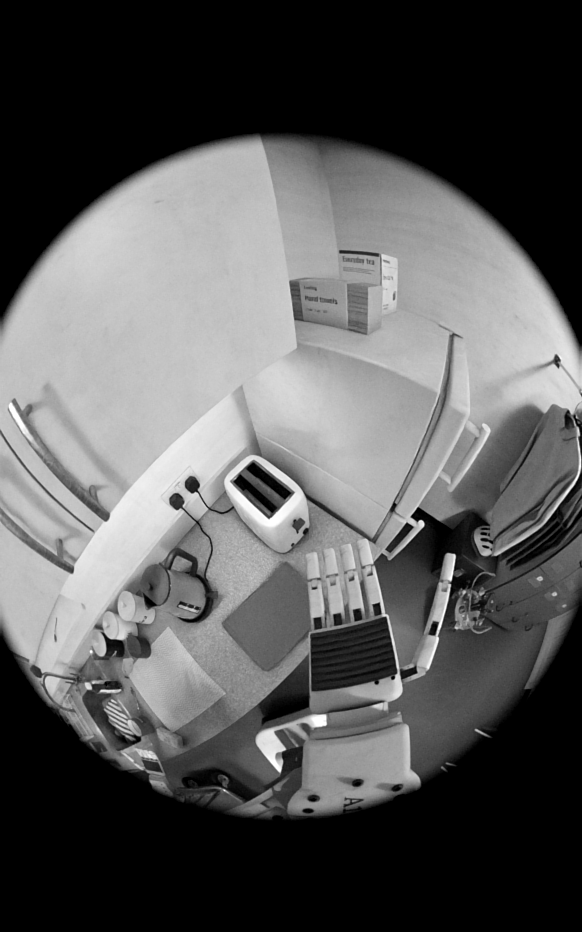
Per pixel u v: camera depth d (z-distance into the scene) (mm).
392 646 124
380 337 375
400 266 535
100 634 425
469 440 867
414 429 339
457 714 433
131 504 547
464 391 259
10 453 60
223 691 439
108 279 84
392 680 100
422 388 276
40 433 95
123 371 159
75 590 395
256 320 262
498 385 547
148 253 98
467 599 827
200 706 394
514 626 580
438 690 704
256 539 743
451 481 373
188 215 90
